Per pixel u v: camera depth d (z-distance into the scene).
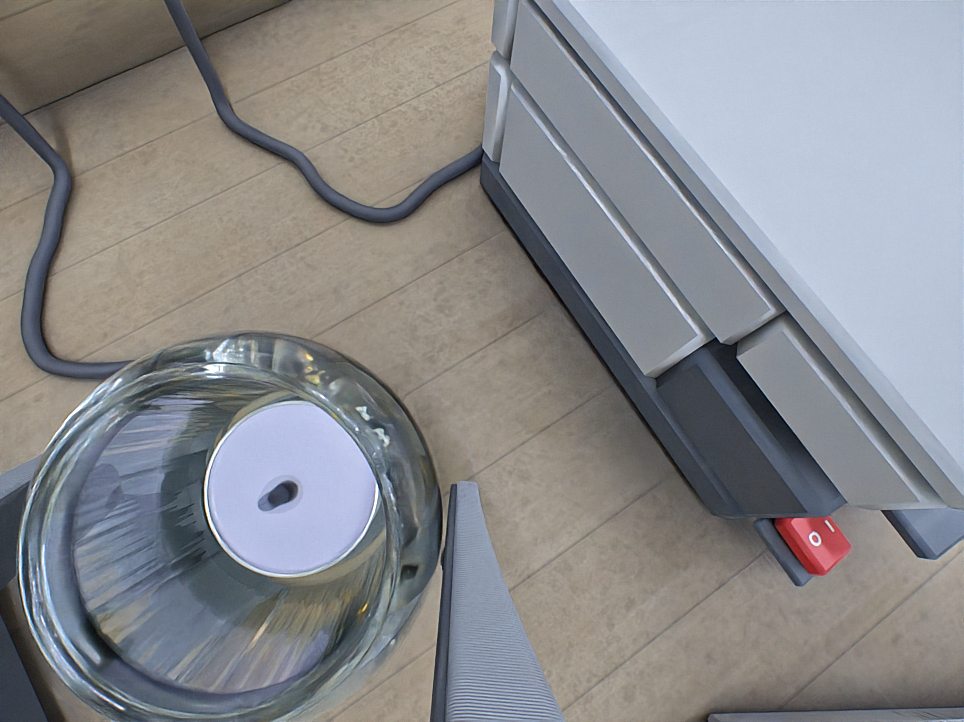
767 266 0.130
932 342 0.122
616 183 0.168
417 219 0.272
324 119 0.289
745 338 0.156
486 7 0.316
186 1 0.280
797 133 0.138
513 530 0.229
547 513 0.232
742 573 0.227
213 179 0.276
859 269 0.127
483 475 0.236
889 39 0.149
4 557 0.079
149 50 0.290
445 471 0.236
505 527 0.229
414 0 0.316
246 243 0.265
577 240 0.210
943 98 0.143
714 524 0.232
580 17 0.148
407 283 0.262
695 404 0.193
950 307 0.125
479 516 0.086
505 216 0.264
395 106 0.293
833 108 0.141
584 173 0.185
